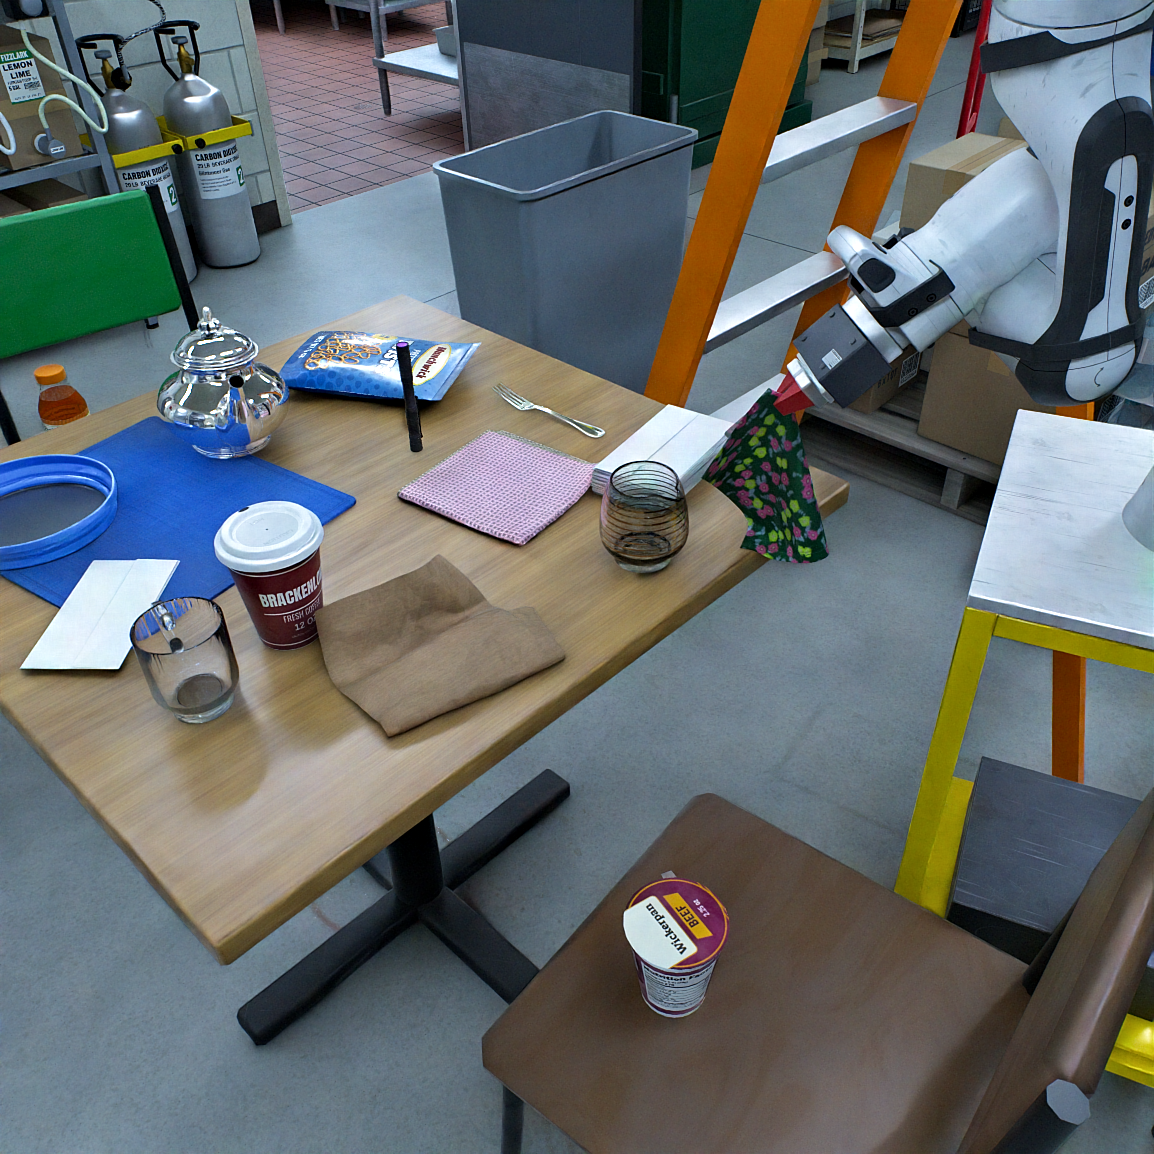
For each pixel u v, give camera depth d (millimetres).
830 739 1881
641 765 1845
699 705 1956
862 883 1107
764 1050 970
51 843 1752
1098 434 1211
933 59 1760
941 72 5497
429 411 1339
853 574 2250
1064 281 855
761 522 1106
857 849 1694
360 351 1379
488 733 897
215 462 1249
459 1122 1377
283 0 7598
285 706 930
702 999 997
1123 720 1899
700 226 1679
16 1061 1463
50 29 3209
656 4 4039
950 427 2366
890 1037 977
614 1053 971
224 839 818
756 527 1111
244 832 822
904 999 1005
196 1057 1457
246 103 3724
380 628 965
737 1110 929
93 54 3318
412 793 848
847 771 1822
